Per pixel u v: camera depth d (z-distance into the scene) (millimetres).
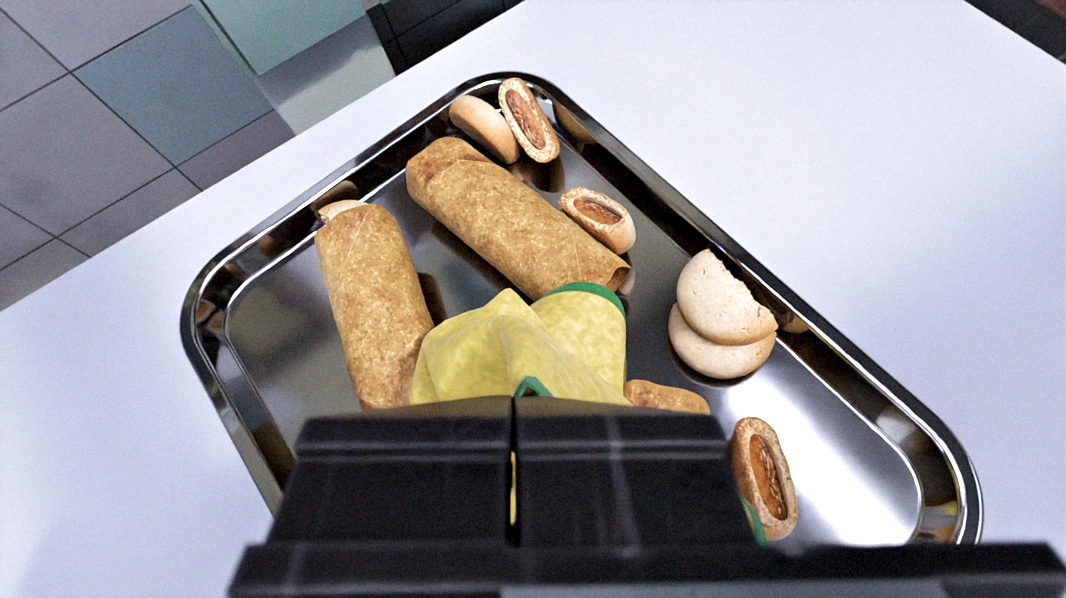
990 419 272
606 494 69
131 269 370
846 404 282
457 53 408
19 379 349
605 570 57
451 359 212
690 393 257
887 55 360
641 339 308
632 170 331
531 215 299
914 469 267
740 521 66
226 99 912
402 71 1058
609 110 371
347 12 424
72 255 961
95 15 737
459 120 351
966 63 350
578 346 256
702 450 74
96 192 906
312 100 497
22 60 729
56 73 760
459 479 70
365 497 68
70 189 880
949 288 299
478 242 310
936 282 301
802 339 288
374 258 290
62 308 365
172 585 290
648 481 70
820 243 317
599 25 401
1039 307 289
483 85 371
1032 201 311
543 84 364
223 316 345
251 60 411
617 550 58
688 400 255
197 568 292
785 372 292
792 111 353
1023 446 266
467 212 309
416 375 244
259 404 319
